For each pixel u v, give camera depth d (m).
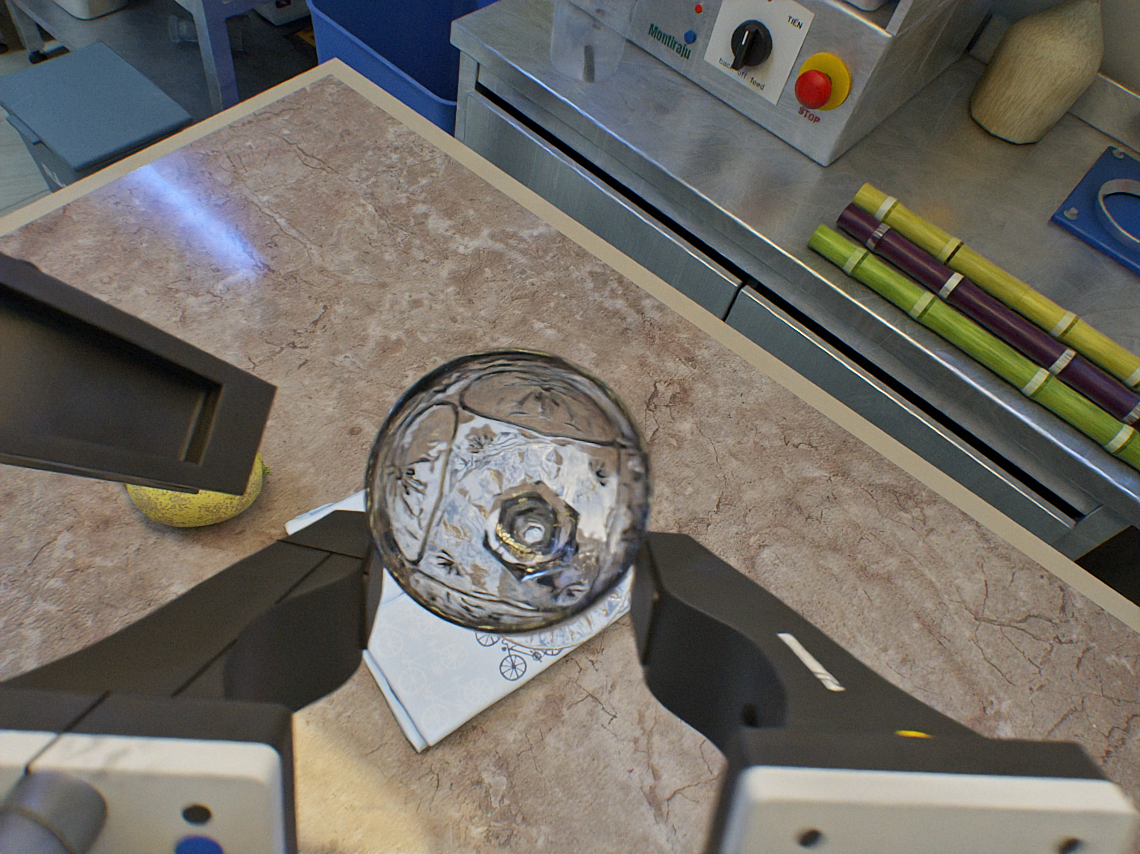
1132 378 0.822
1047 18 0.958
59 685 0.101
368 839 0.522
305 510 0.637
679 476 0.712
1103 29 1.061
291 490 0.645
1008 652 0.671
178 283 0.736
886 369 0.879
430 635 0.585
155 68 1.776
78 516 0.605
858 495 0.733
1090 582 0.726
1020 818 0.088
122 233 0.757
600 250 0.852
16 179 1.790
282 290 0.751
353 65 1.286
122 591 0.581
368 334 0.740
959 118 1.064
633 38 1.024
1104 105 1.085
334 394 0.700
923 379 0.855
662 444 0.728
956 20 0.980
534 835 0.539
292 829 0.094
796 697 0.114
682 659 0.138
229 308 0.730
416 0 1.461
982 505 0.753
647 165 0.919
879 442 0.774
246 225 0.787
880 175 0.967
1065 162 1.049
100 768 0.079
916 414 0.865
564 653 0.593
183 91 1.751
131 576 0.587
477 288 0.792
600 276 0.828
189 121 1.440
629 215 0.972
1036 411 0.798
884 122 1.029
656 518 0.686
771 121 0.964
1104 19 1.054
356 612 0.138
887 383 1.251
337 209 0.818
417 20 1.492
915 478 0.754
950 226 0.936
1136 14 1.030
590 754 0.573
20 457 0.109
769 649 0.125
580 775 0.564
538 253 0.831
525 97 1.002
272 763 0.083
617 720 0.589
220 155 0.833
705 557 0.151
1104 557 1.111
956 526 0.732
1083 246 0.957
